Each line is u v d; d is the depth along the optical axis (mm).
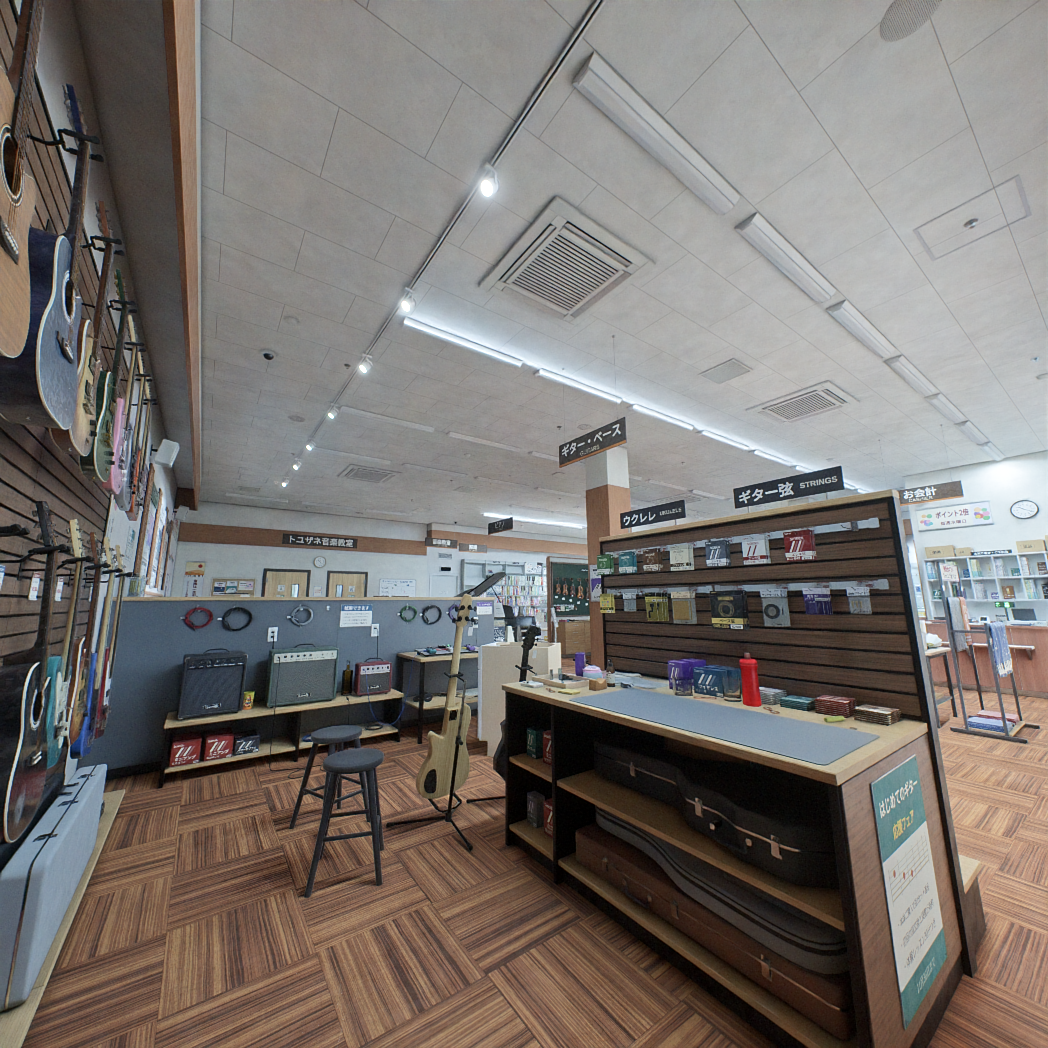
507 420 6046
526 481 9113
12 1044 1174
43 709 1458
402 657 4523
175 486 8071
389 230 2949
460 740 2440
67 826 1562
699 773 1713
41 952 1389
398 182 2612
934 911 1395
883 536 1793
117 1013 1370
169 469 6734
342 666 4232
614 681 2353
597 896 1833
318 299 3614
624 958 1568
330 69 2057
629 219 2876
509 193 2687
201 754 3398
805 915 1309
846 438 6806
